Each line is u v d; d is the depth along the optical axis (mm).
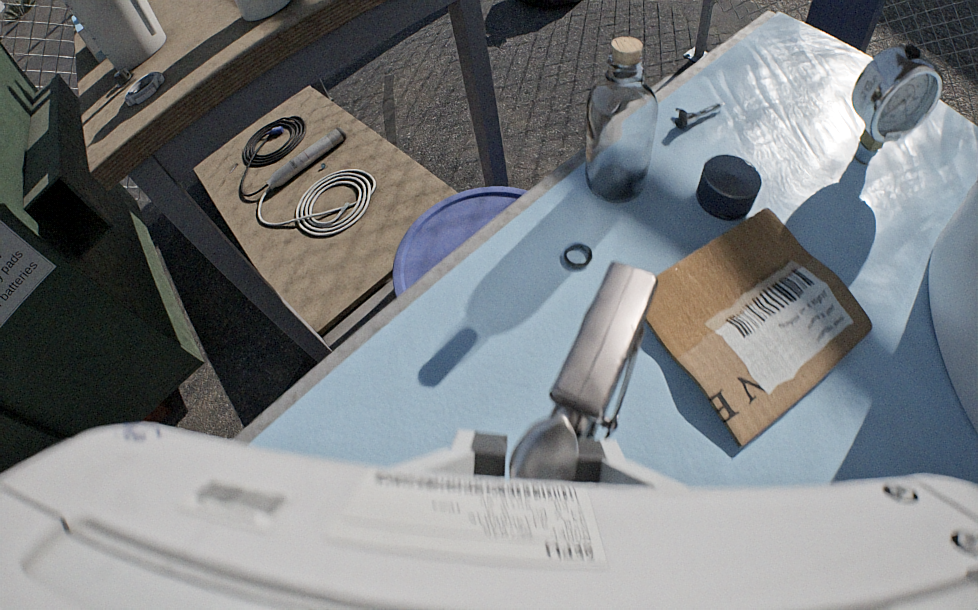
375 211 1123
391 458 228
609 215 283
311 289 1035
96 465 68
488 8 1902
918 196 257
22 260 608
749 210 263
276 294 781
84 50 708
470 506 72
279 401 253
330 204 1161
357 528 64
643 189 289
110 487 62
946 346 196
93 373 845
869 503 68
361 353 260
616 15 1749
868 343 216
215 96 493
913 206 254
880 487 73
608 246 271
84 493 58
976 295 170
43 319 694
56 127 743
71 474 62
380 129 1550
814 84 324
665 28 1664
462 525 67
